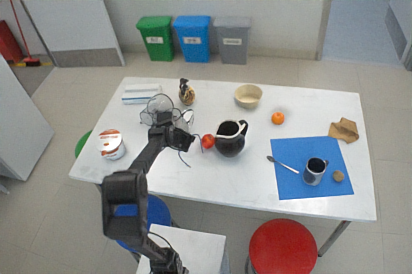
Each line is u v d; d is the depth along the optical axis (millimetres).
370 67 2673
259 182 1197
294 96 1495
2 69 1835
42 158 2383
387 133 2142
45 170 2292
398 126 2172
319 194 1125
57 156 2377
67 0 2492
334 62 2768
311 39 2642
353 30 3126
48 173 2268
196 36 2692
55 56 3118
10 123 1979
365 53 2825
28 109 2151
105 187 560
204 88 1610
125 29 3030
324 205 1094
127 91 1586
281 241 1295
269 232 1330
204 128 1421
